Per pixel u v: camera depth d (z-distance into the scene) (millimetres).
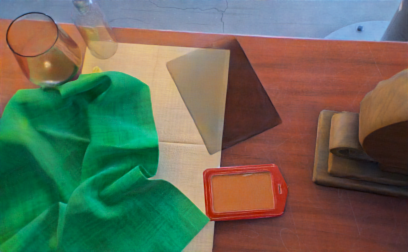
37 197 690
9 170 697
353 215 666
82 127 720
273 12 1882
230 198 677
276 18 1872
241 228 667
